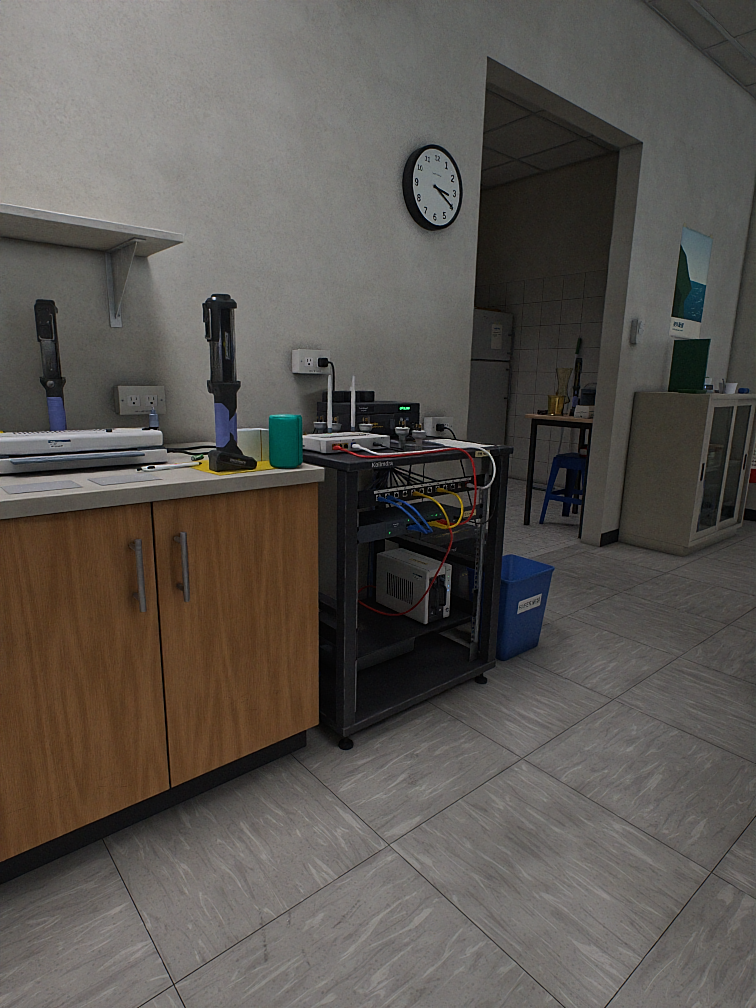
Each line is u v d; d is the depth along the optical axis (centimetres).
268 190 172.3
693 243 343.8
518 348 540.4
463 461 249.4
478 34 212.3
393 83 193.1
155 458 128.9
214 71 156.6
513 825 126.7
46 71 133.4
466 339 237.1
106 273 148.6
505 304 545.1
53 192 138.5
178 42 149.8
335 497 208.9
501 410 549.2
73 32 135.3
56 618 101.7
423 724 162.8
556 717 167.5
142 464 129.3
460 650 190.8
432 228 211.3
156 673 115.5
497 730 160.7
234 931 101.4
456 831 124.7
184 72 152.0
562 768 145.6
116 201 147.3
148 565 110.5
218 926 102.3
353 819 127.5
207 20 153.2
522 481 549.8
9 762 101.1
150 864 114.8
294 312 185.0
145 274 154.8
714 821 129.0
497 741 155.9
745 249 393.1
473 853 119.1
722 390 333.6
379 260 202.4
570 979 94.4
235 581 123.1
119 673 110.7
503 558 216.8
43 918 103.1
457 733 159.0
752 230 388.9
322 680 170.4
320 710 155.2
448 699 175.7
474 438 531.9
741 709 173.5
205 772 126.9
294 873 113.4
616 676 191.4
